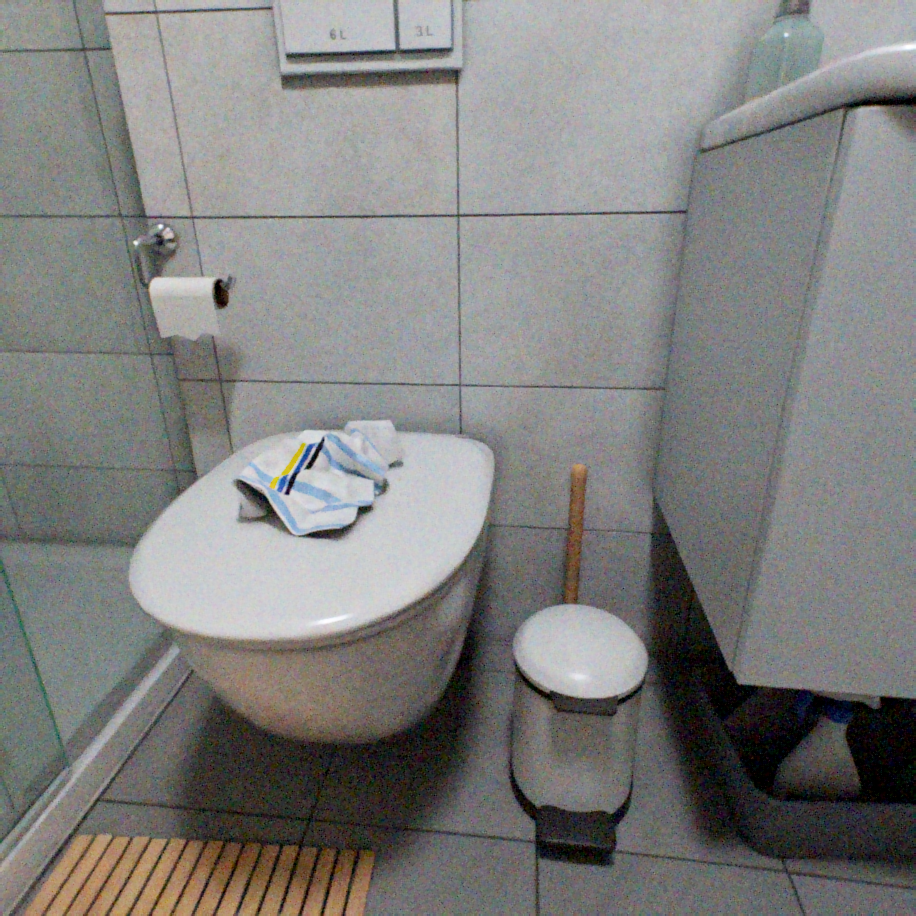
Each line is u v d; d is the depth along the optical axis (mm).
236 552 568
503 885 741
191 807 845
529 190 845
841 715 710
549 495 1016
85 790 841
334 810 834
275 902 719
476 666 1087
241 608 494
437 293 913
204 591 516
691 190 814
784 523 520
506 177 843
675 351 867
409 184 861
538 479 1007
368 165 858
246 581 525
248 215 902
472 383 959
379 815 826
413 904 723
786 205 509
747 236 596
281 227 903
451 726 963
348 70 808
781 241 515
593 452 978
